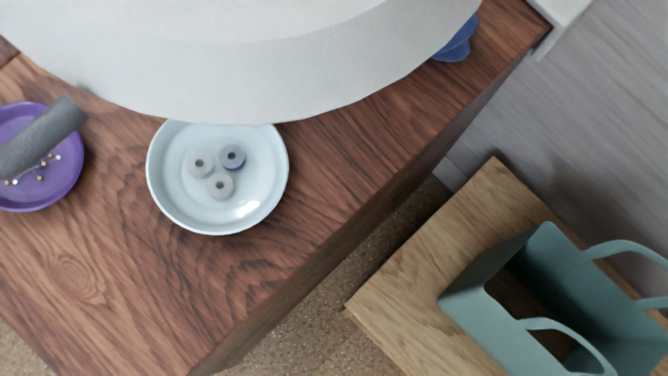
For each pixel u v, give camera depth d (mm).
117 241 480
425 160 804
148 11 137
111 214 483
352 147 505
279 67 144
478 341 913
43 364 1169
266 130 483
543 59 761
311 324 1215
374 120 510
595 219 954
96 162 488
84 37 141
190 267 481
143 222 484
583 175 888
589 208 943
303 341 1209
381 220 1164
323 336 1213
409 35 152
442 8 154
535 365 775
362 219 757
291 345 1206
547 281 857
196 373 642
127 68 145
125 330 470
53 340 465
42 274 472
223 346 639
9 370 1163
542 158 937
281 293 684
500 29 530
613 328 808
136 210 485
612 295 738
